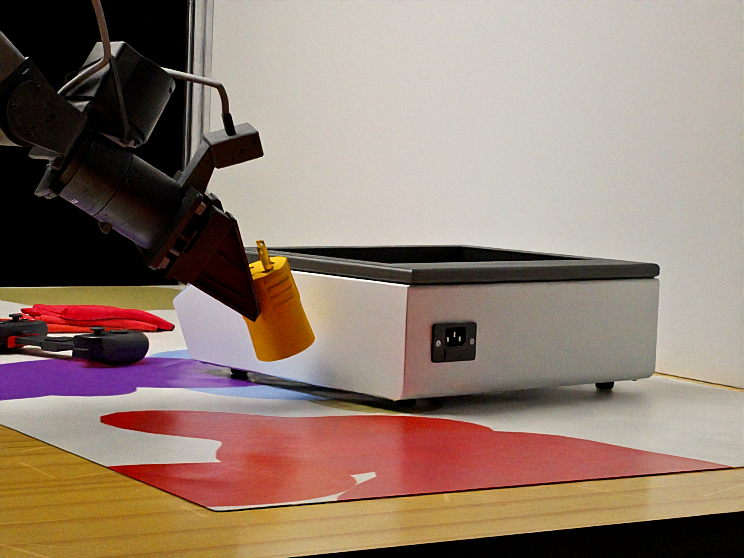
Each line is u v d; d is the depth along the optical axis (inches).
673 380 73.39
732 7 72.22
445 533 43.24
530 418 61.66
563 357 66.45
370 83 94.20
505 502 47.27
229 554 40.20
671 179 75.24
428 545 42.16
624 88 77.64
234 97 106.35
